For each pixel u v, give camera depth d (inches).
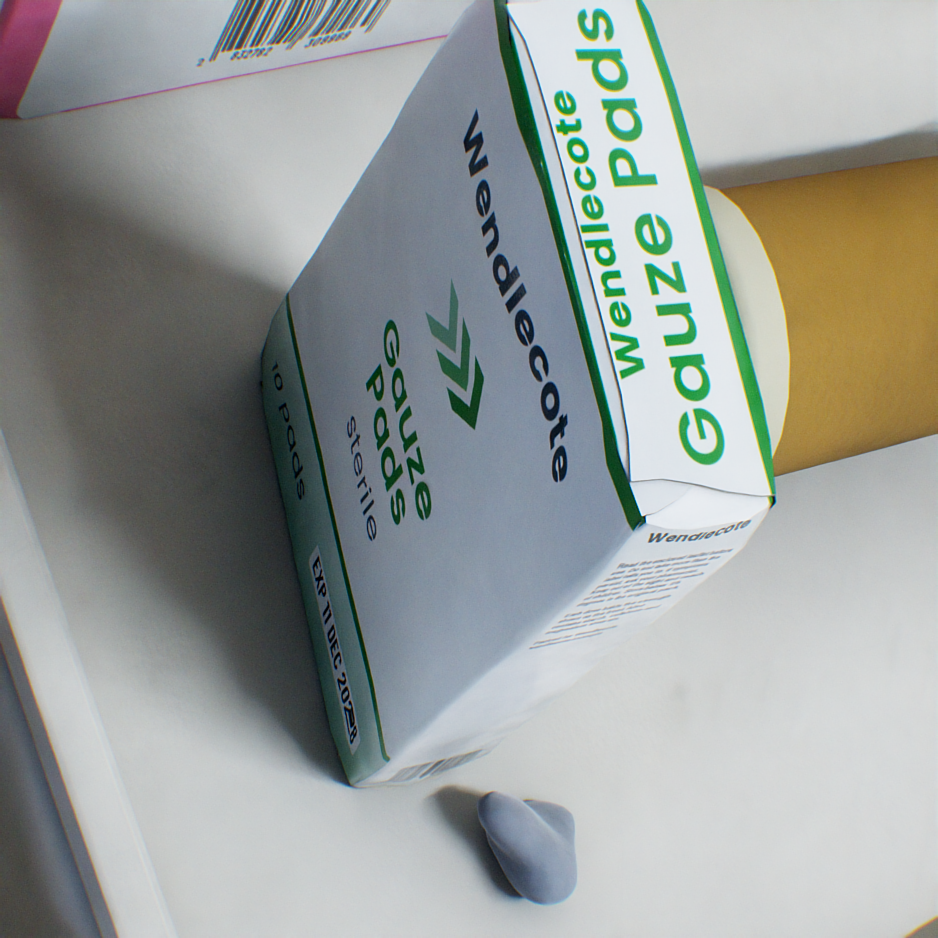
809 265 14.15
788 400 14.08
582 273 10.43
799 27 17.59
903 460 16.47
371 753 12.98
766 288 13.85
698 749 14.75
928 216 14.84
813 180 14.89
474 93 11.12
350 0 14.66
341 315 12.85
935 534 16.36
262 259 14.56
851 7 17.95
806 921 14.66
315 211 14.88
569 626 11.13
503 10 10.84
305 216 14.83
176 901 12.76
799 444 14.41
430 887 13.52
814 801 15.02
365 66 15.49
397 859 13.49
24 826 14.24
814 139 17.22
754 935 14.44
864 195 14.76
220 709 13.31
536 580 10.95
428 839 13.63
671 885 14.29
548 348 10.65
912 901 15.10
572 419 10.50
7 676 13.04
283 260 14.63
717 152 16.70
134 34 13.73
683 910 14.26
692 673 14.94
